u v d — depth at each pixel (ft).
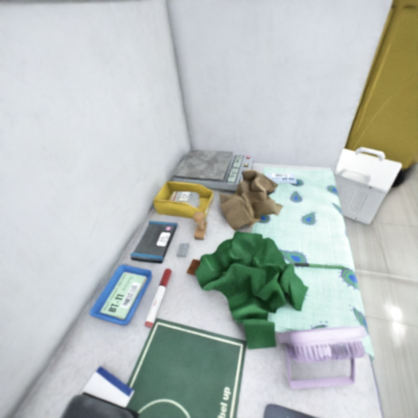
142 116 2.103
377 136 6.053
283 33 2.202
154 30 2.133
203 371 1.329
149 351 1.429
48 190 1.301
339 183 5.213
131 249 2.072
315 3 2.009
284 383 1.264
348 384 1.213
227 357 1.372
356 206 5.239
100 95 1.592
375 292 4.149
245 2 2.122
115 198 1.867
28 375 1.308
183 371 1.336
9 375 1.205
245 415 1.178
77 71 1.396
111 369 1.379
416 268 4.432
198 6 2.230
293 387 1.226
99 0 1.494
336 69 2.285
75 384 1.337
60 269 1.436
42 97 1.210
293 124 2.750
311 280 1.701
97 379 1.328
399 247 4.818
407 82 5.068
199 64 2.573
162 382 1.305
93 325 1.586
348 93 2.395
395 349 3.472
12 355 1.209
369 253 4.767
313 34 2.151
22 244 1.195
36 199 1.240
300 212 2.246
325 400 1.197
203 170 2.654
